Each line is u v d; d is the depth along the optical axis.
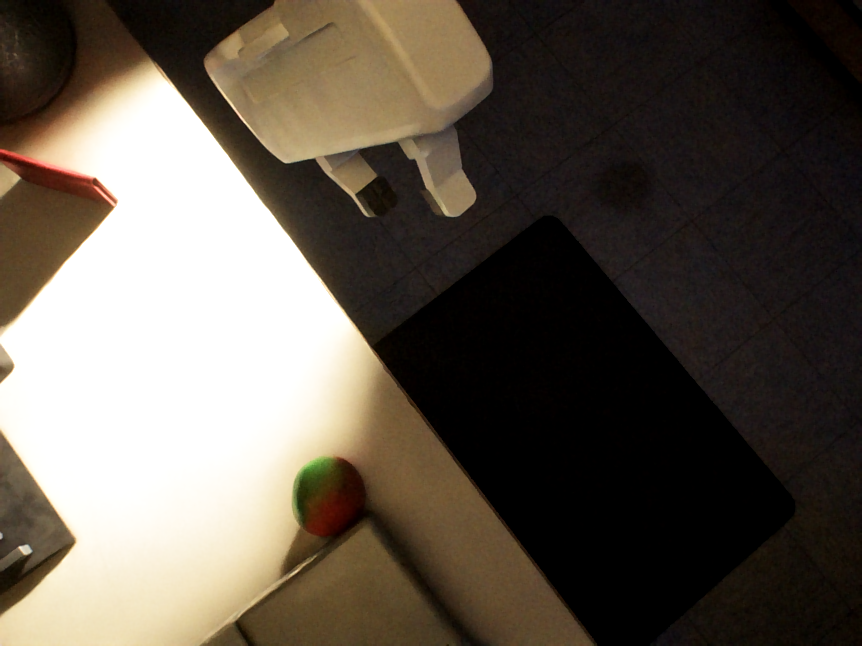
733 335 1.741
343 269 1.722
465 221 1.756
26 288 0.781
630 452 1.671
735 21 1.877
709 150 1.815
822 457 1.703
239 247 0.800
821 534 1.674
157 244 0.796
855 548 1.672
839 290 1.772
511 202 1.769
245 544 0.749
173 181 0.808
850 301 1.768
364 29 0.268
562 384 1.689
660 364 1.708
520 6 1.855
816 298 1.766
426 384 1.674
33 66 0.748
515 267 1.729
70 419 0.761
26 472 0.746
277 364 0.781
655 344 1.718
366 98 0.304
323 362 0.783
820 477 1.695
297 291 0.795
